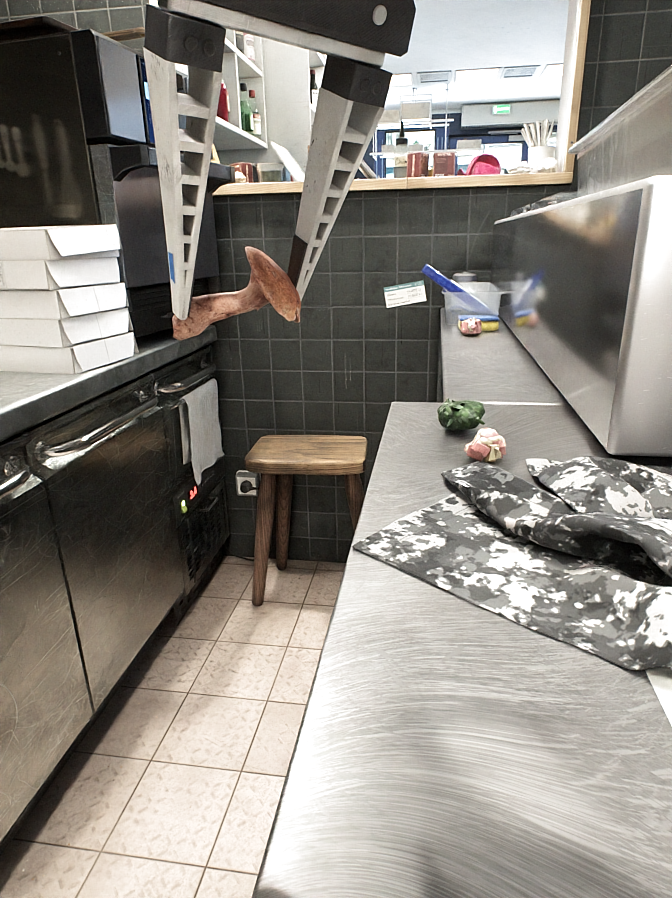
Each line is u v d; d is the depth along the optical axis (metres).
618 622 0.305
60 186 1.297
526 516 0.395
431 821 0.209
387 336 1.816
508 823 0.208
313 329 1.843
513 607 0.324
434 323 1.781
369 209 1.699
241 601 1.901
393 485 0.494
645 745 0.238
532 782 0.223
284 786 0.224
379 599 0.338
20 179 1.319
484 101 7.174
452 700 0.264
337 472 1.684
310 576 2.035
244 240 1.782
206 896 1.046
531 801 0.216
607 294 0.527
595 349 0.560
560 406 0.712
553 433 0.616
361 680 0.277
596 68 1.502
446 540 0.398
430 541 0.396
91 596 1.237
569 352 0.668
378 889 0.188
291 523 2.094
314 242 0.263
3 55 1.233
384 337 1.818
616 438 0.506
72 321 1.175
